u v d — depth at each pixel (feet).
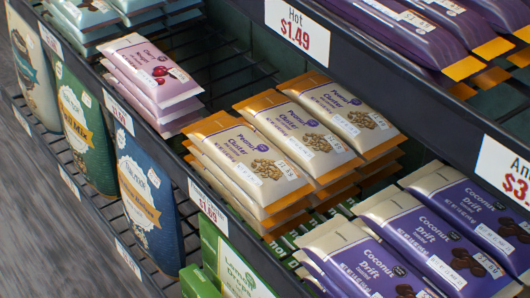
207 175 1.991
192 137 1.956
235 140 1.913
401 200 1.741
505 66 1.713
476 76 1.212
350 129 1.951
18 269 3.728
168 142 3.005
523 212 1.040
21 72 3.181
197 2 2.653
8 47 5.341
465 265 1.585
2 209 4.059
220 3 2.763
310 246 1.649
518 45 1.272
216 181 1.964
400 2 1.273
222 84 3.042
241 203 1.861
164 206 2.366
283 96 2.063
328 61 1.292
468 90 1.182
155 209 2.403
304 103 2.065
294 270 1.817
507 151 1.015
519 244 1.634
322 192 1.885
